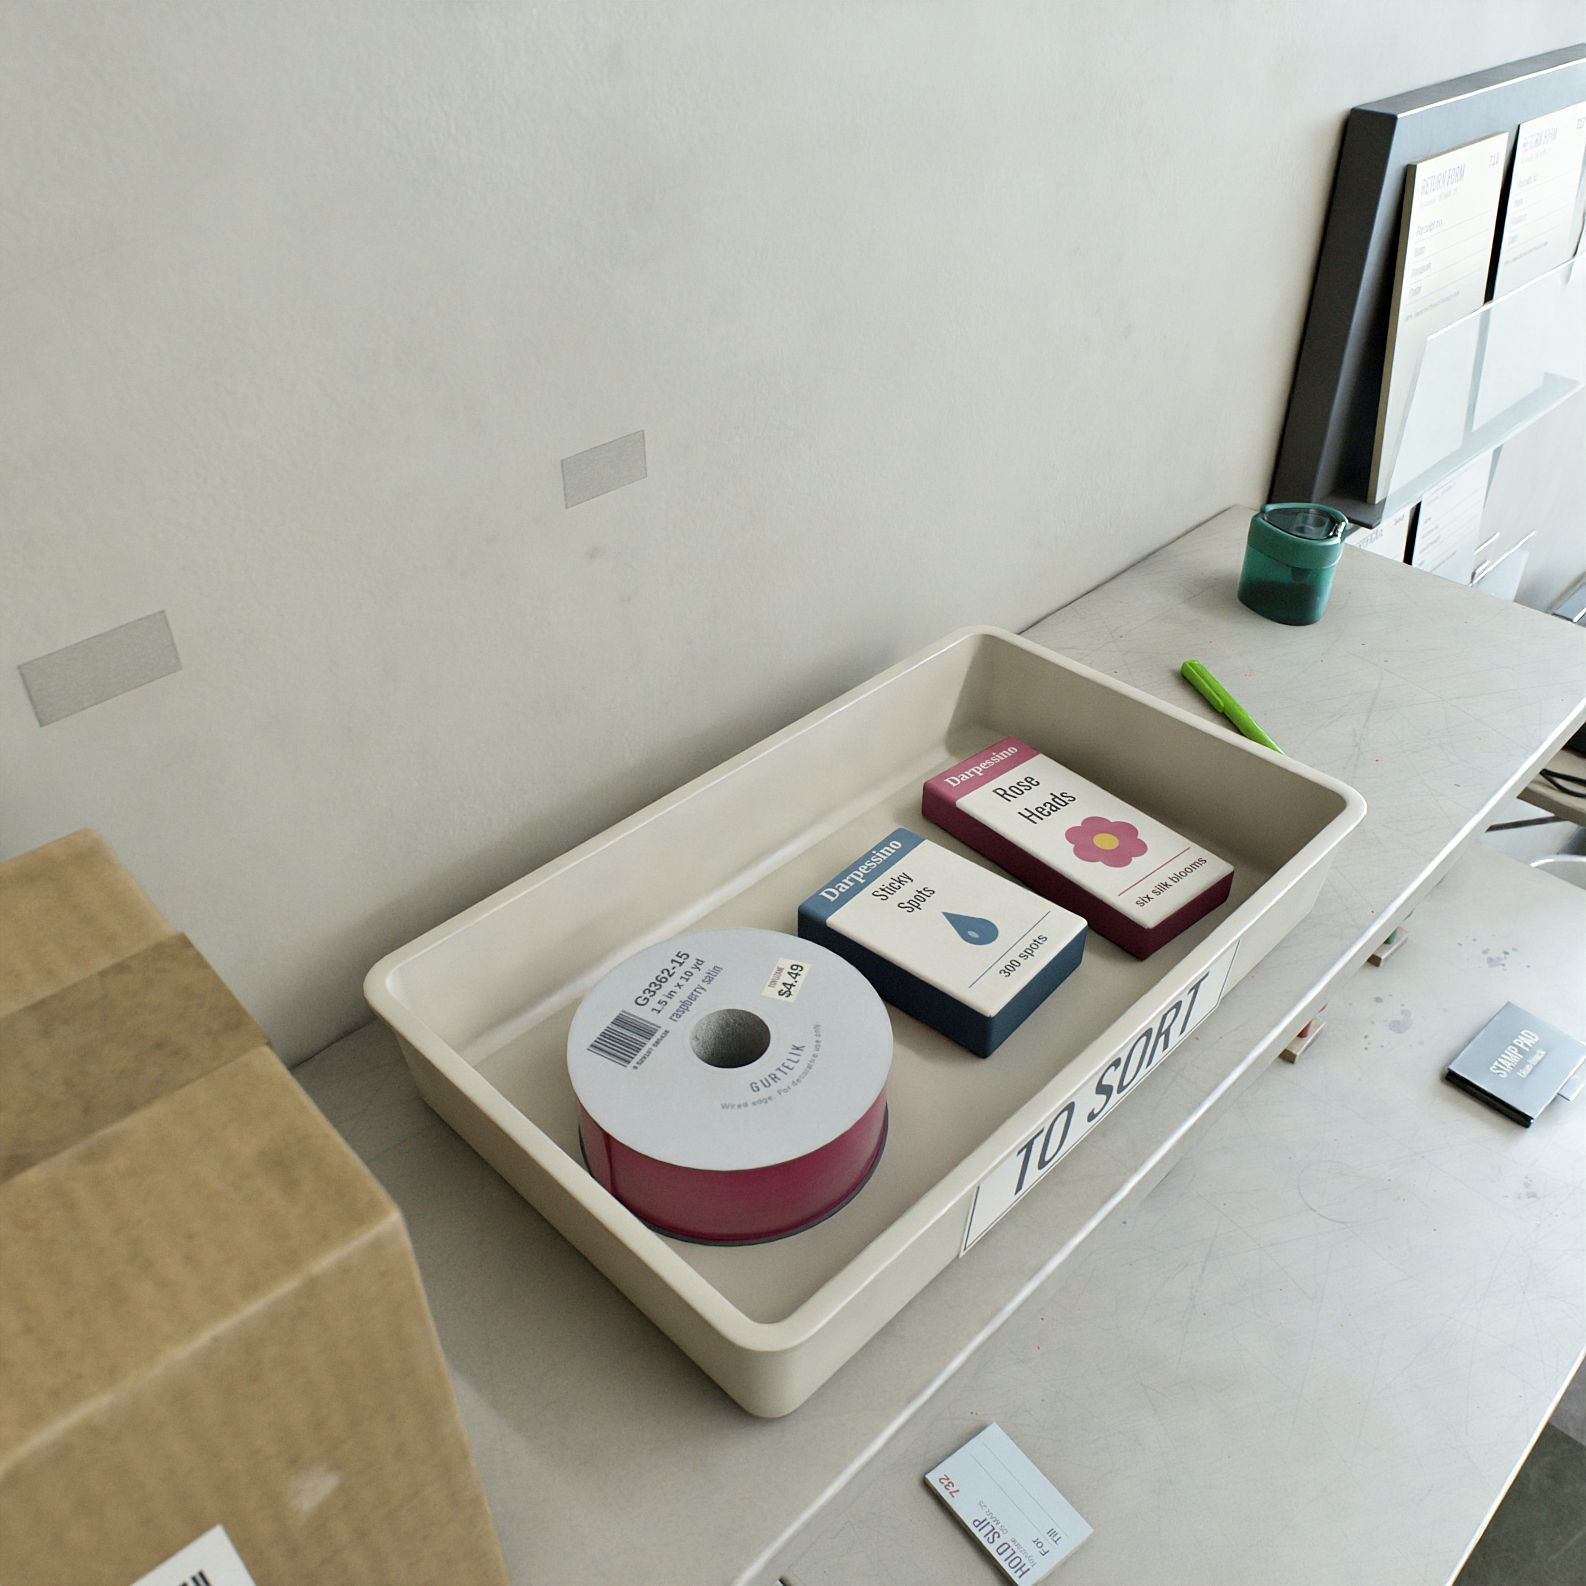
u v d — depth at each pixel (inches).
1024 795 24.56
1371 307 34.35
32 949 13.16
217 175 14.71
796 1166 17.52
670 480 21.49
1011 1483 34.32
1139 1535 33.56
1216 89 27.64
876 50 20.70
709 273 20.26
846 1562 33.12
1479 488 46.20
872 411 24.26
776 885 23.86
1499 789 26.23
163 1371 9.79
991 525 28.52
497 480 19.13
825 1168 17.86
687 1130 17.65
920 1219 15.84
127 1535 10.28
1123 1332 37.99
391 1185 19.08
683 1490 15.69
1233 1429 35.71
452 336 17.65
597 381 19.64
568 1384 16.73
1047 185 25.06
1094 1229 18.61
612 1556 15.10
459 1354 17.05
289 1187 10.97
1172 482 33.43
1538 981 48.70
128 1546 10.34
